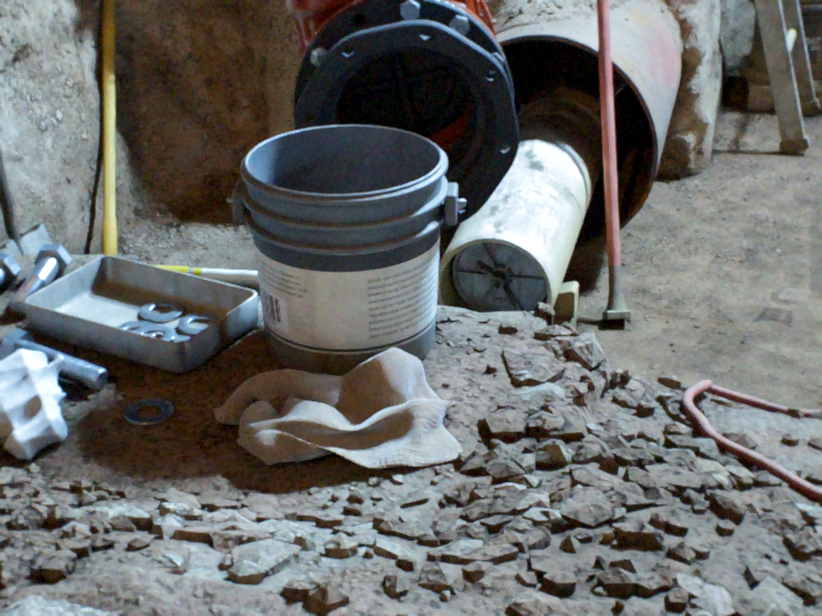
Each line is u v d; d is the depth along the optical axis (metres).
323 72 2.539
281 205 1.304
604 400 1.414
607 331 3.839
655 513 1.098
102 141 4.336
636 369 3.656
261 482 1.228
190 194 4.567
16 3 3.945
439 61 2.880
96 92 4.354
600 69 3.852
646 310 3.944
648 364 3.679
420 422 1.270
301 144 1.436
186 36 4.649
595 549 1.064
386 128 1.433
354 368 1.322
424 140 1.404
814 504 1.214
